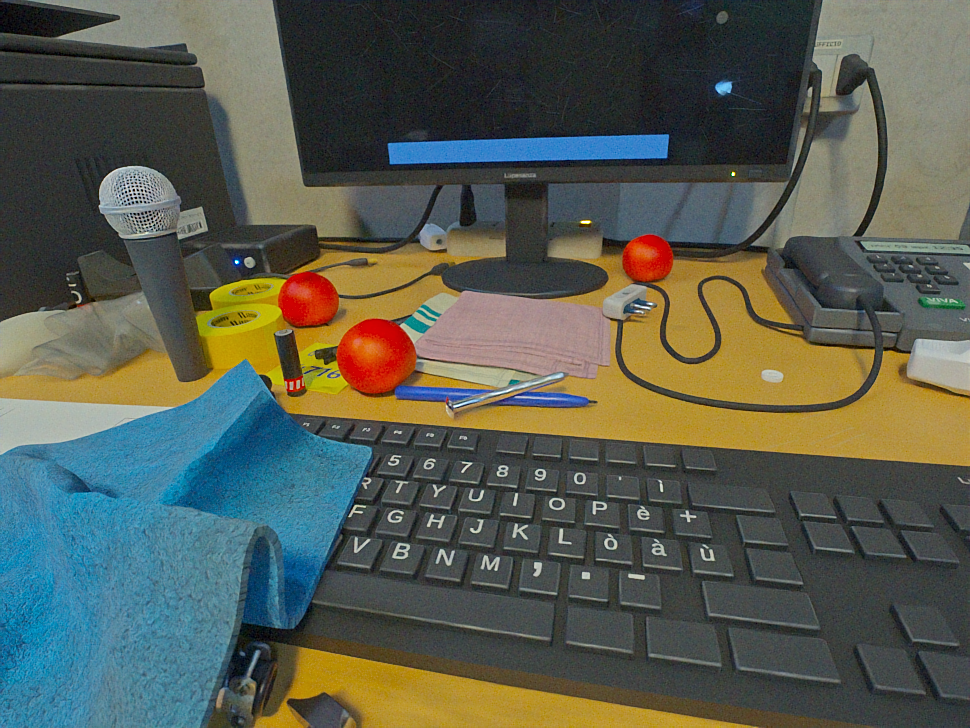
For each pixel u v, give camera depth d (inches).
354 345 13.97
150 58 25.96
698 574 7.95
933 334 15.30
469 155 22.31
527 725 6.68
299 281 19.15
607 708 6.83
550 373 15.25
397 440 11.32
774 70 18.47
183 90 28.13
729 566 7.97
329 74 22.29
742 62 18.60
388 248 29.62
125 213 13.48
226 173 35.15
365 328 14.22
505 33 20.04
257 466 9.71
